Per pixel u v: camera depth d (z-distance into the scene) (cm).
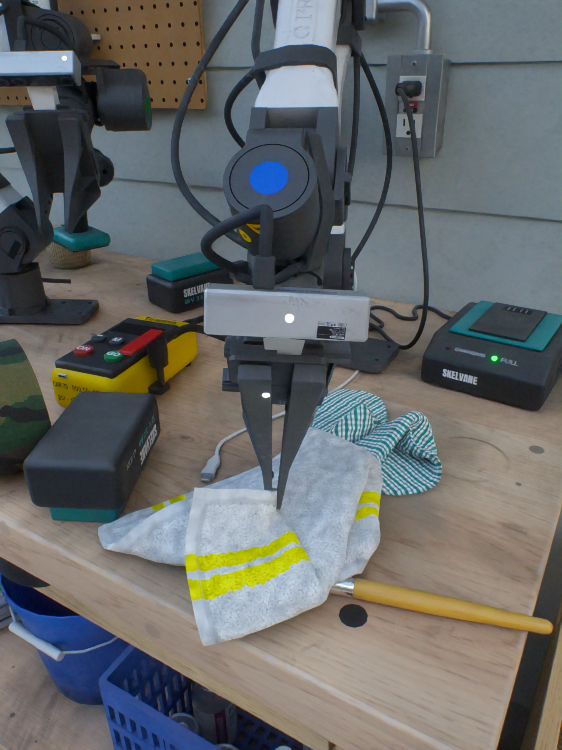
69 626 89.8
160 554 41.8
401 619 38.5
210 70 91.9
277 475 48.0
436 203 81.9
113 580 42.2
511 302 82.3
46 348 76.9
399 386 66.3
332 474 46.0
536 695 102.7
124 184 110.2
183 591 40.9
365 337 32.7
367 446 51.9
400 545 44.4
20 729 99.2
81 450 45.2
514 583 41.0
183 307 86.8
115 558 43.7
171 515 41.7
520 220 77.8
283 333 32.6
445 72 72.8
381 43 77.2
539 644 104.3
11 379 47.9
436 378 65.5
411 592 38.8
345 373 69.3
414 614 38.8
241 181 35.9
